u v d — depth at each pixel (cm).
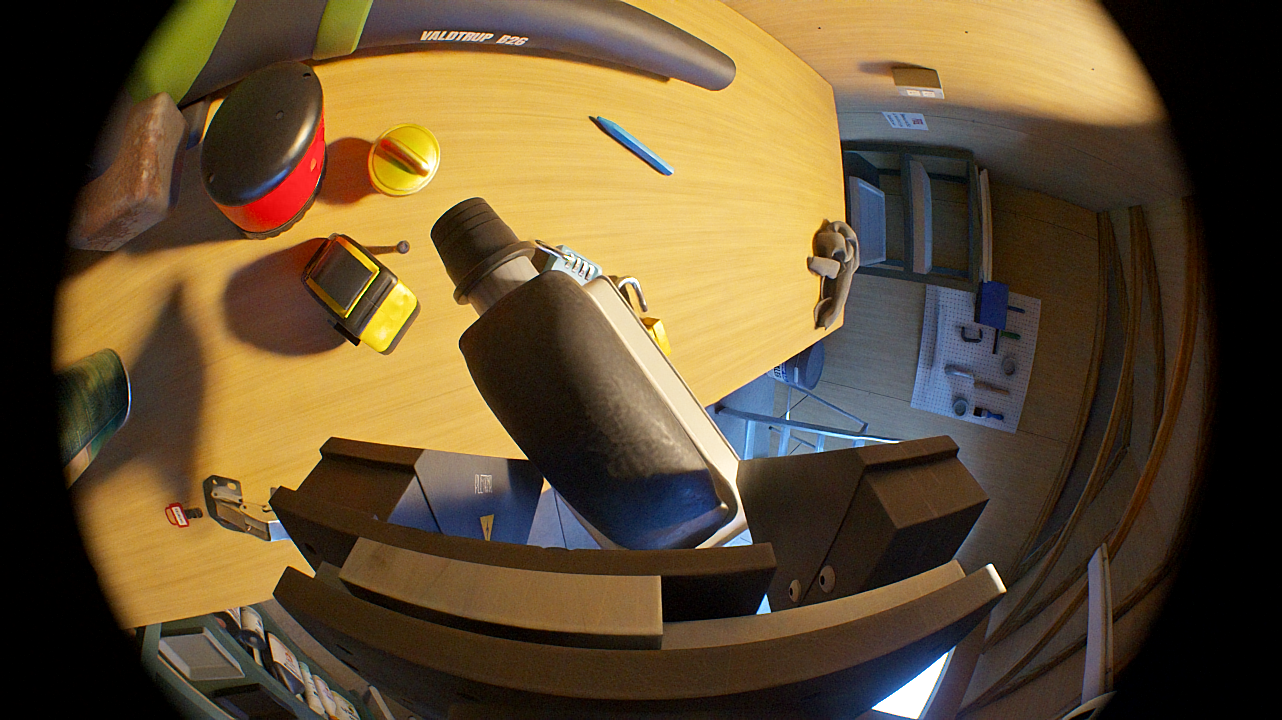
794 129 61.9
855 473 6.2
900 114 83.3
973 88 45.7
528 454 11.7
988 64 31.6
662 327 42.9
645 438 11.7
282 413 19.9
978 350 163.9
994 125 60.2
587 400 11.0
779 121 57.7
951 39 31.0
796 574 8.2
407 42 16.6
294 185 12.5
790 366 230.1
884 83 64.7
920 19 30.0
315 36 9.9
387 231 23.9
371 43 14.4
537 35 21.3
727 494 14.5
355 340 19.5
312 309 20.9
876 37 43.1
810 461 8.2
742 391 245.1
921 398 197.6
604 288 16.3
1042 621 73.6
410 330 26.8
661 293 45.0
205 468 13.8
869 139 124.4
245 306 16.6
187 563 9.5
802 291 72.2
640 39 25.8
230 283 15.2
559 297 11.7
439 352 28.9
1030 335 134.4
